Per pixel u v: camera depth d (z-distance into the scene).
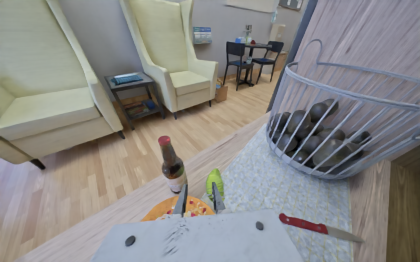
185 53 1.772
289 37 3.640
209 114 1.750
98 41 1.322
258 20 2.565
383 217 0.378
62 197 0.859
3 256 0.638
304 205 0.391
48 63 1.061
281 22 3.061
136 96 1.835
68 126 0.944
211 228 0.095
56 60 1.084
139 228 0.094
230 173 0.465
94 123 1.039
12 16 0.883
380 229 0.354
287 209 0.380
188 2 1.448
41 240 0.690
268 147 0.576
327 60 0.570
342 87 0.568
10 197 0.846
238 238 0.089
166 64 1.652
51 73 1.093
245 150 0.556
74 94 1.102
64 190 0.895
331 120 0.648
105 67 1.462
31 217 0.767
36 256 0.286
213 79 1.589
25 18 0.919
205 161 0.507
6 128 0.757
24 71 1.005
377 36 0.448
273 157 0.532
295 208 0.383
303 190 0.427
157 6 1.366
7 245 0.669
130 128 1.447
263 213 0.107
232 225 0.097
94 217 0.347
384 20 0.426
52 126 0.880
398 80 0.452
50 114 0.863
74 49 1.093
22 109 0.892
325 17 0.522
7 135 0.773
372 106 0.524
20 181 0.930
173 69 1.733
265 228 0.096
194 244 0.085
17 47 0.943
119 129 1.188
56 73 1.111
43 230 0.722
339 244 0.322
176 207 0.134
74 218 0.772
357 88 0.535
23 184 0.915
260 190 0.421
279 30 2.898
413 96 0.442
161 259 0.077
